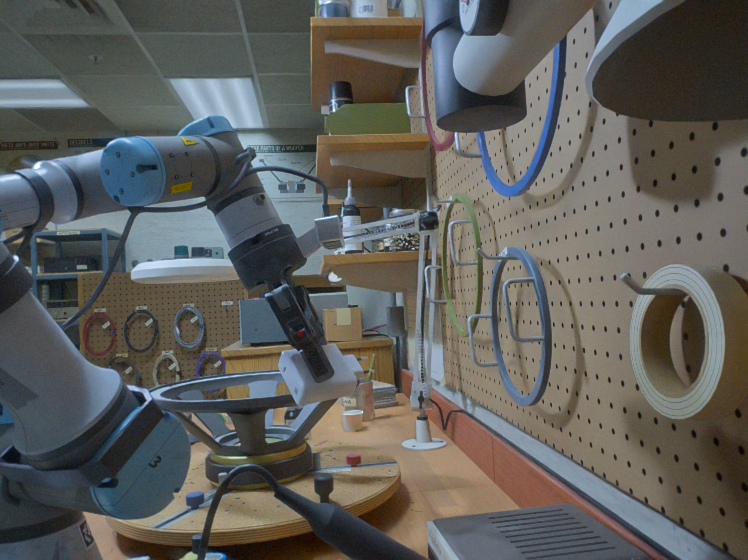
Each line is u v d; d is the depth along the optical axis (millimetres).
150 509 490
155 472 497
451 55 524
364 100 1785
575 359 666
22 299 435
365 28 1315
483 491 894
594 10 586
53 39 3335
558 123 679
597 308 609
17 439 465
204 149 591
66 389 457
